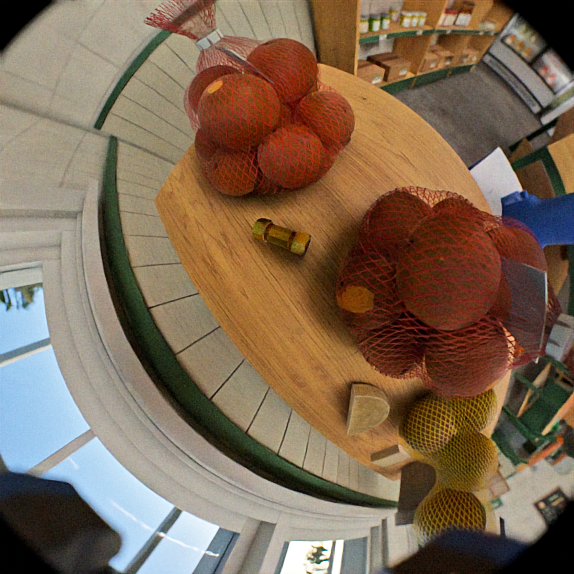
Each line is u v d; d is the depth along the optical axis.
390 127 0.103
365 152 0.128
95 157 0.149
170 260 0.298
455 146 0.341
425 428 0.089
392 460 0.157
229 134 0.074
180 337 0.221
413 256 0.059
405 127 0.093
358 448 0.209
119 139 0.251
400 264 0.073
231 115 0.060
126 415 0.089
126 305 0.157
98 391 0.077
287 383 0.224
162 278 0.255
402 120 0.090
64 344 0.070
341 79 0.092
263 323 0.215
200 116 0.061
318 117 0.086
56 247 0.086
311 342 0.198
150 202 0.321
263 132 0.080
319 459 0.221
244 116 0.063
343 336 0.182
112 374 0.100
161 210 0.251
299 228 0.176
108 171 0.184
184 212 0.229
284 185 0.128
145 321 0.174
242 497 0.090
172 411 0.107
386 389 0.172
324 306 0.184
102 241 0.162
